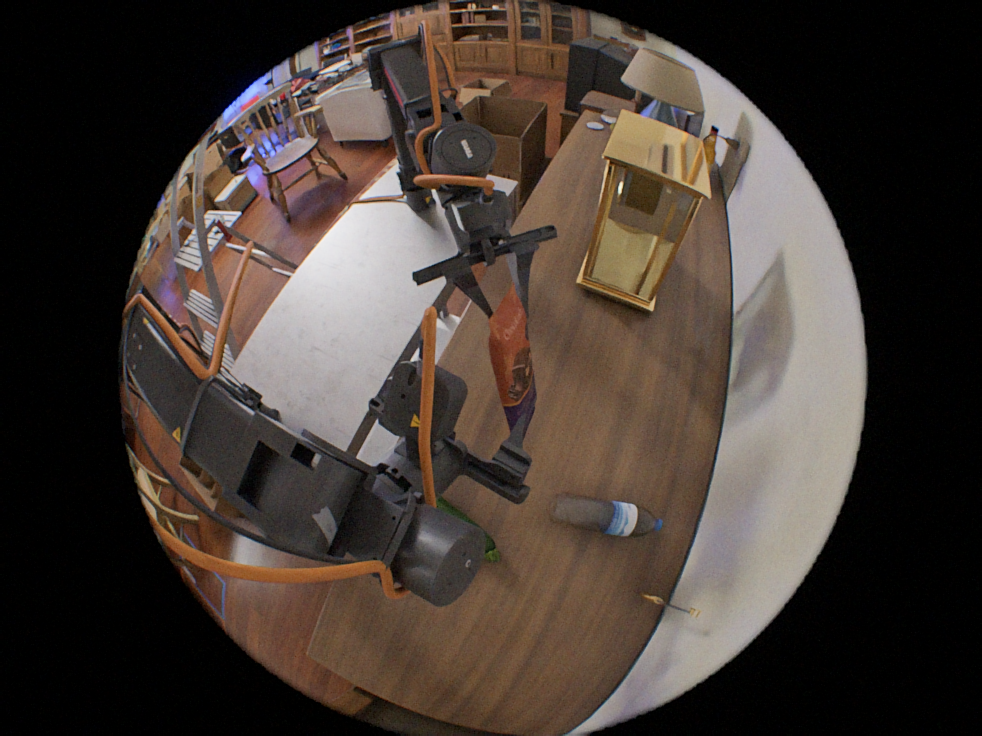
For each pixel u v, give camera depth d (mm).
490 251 379
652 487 522
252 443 166
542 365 615
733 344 619
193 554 72
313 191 2265
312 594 1202
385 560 183
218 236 883
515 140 1360
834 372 246
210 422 164
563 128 1515
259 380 601
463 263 376
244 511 153
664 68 540
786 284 418
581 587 466
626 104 1125
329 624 439
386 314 643
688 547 493
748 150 582
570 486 532
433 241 711
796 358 358
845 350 221
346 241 731
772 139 387
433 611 458
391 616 453
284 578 111
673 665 291
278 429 172
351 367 603
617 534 466
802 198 324
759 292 532
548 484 535
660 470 532
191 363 156
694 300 661
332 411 571
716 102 854
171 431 151
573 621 442
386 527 199
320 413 571
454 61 3105
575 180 818
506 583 475
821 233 275
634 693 310
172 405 155
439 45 2862
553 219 757
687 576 440
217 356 175
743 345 567
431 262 687
